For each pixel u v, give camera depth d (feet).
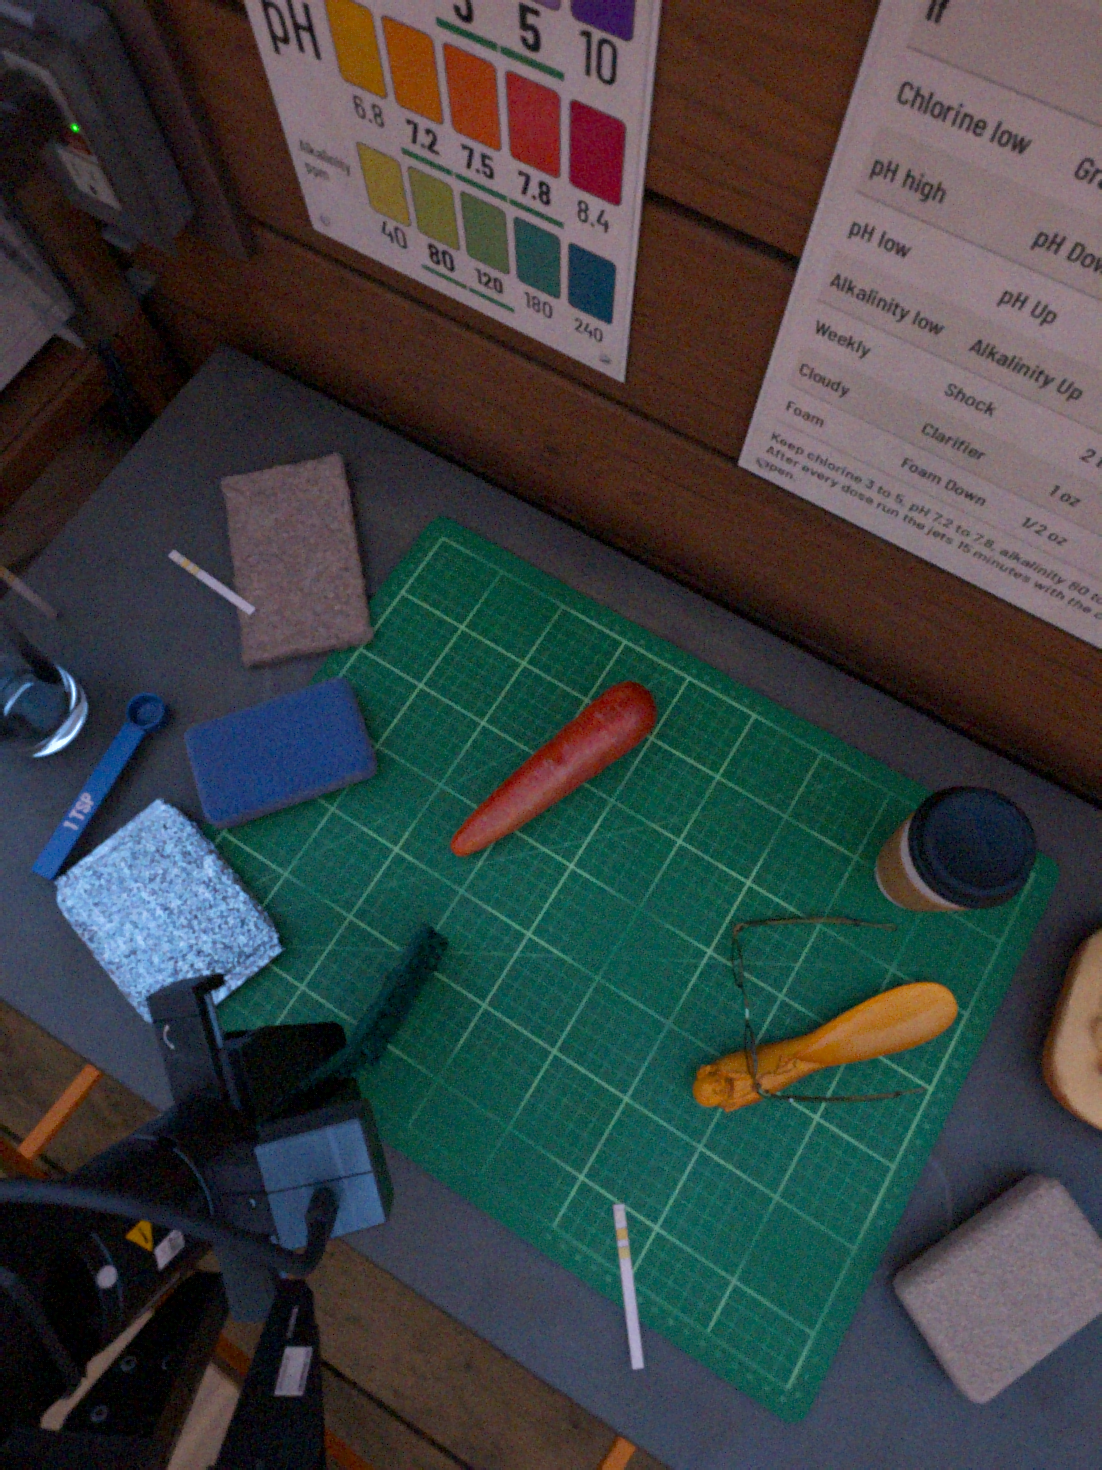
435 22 1.260
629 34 1.126
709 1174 1.779
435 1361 4.257
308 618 2.110
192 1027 1.322
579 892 1.940
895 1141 1.796
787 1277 1.726
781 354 1.436
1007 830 1.622
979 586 1.651
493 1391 4.221
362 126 1.502
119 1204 0.872
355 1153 1.154
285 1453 1.067
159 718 2.018
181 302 2.406
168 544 2.197
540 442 2.046
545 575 2.159
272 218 1.870
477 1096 1.822
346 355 2.180
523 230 1.507
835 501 1.665
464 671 2.088
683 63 1.129
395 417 2.311
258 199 1.841
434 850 1.967
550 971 1.892
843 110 1.074
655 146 1.250
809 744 2.035
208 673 2.099
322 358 2.255
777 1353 1.690
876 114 1.049
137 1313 1.085
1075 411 1.239
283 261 1.982
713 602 2.158
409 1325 4.300
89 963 1.909
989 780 2.021
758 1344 1.694
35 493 3.119
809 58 1.044
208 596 2.156
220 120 1.695
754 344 1.461
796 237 1.253
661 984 1.884
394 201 1.616
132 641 2.123
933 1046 1.848
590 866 1.956
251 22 1.440
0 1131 4.554
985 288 1.159
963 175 1.055
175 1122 1.252
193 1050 1.326
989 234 1.097
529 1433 4.172
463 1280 1.735
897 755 2.039
